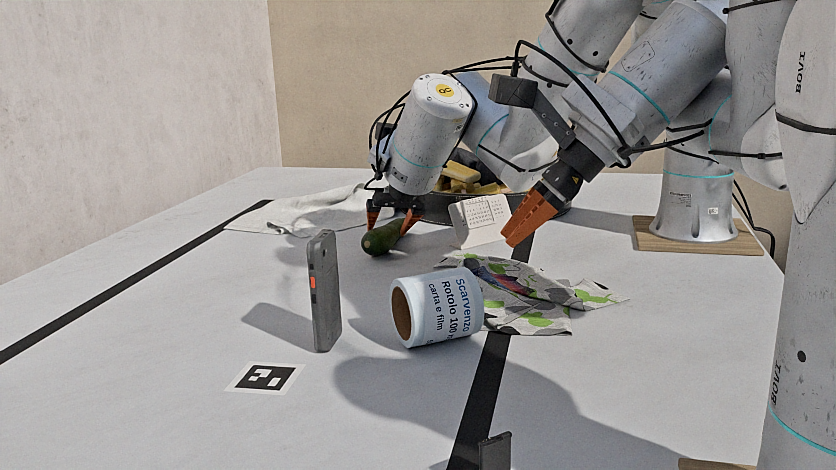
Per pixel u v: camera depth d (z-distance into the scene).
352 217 1.537
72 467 0.692
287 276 1.197
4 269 1.369
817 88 0.413
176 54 1.888
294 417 0.767
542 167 1.095
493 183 1.505
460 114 1.054
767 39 0.701
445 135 1.077
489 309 1.018
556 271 1.178
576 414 0.754
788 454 0.492
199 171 2.023
